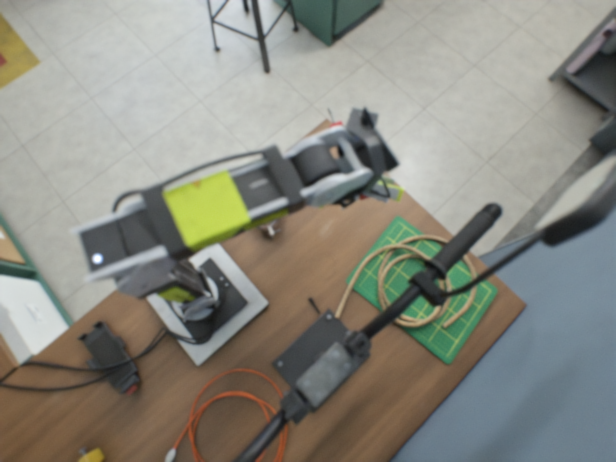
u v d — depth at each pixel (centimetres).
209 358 75.8
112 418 72.2
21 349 117.9
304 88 191.6
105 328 76.3
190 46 200.6
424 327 77.3
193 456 70.2
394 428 71.6
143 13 208.3
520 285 92.9
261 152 38.4
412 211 85.7
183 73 194.9
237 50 199.5
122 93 191.2
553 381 51.2
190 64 196.7
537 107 187.9
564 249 88.9
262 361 75.6
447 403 71.4
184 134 183.3
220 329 76.0
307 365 74.8
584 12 208.2
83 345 76.6
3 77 194.9
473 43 200.8
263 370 75.0
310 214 85.5
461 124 184.7
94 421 72.1
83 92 191.5
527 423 48.3
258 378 74.6
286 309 78.8
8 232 160.6
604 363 45.9
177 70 195.6
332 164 39.8
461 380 74.9
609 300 56.3
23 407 72.8
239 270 79.8
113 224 34.4
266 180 38.7
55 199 172.7
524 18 206.6
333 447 70.6
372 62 196.8
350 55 198.3
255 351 76.2
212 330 69.8
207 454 70.3
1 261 137.7
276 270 81.4
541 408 48.5
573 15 207.4
